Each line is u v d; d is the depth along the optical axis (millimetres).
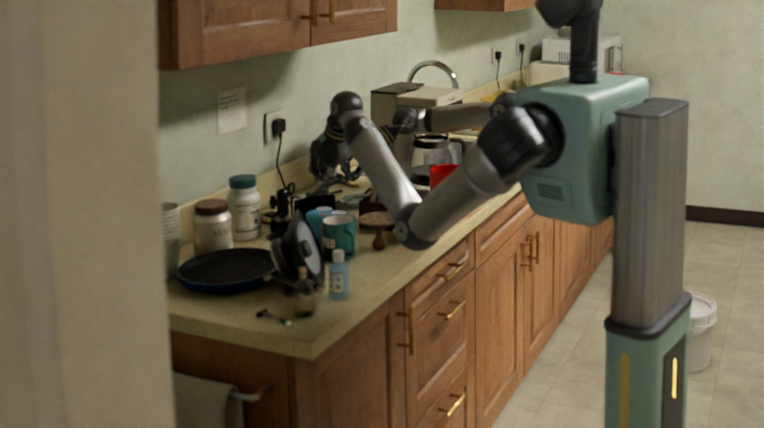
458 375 2255
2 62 850
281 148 2344
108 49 911
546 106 1534
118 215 928
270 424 1505
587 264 3733
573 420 2744
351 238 1844
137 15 953
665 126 1534
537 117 1494
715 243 4545
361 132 1747
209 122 2038
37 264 838
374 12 2244
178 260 1740
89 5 882
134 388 948
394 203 1645
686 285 3946
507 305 2650
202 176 2015
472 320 2350
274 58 2301
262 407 1507
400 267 1852
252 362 1506
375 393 1788
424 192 2322
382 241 1952
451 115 2138
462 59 3642
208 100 2033
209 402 1447
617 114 1523
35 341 848
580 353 3231
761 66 4784
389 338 1852
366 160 1711
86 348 877
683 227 1650
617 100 1607
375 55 2875
